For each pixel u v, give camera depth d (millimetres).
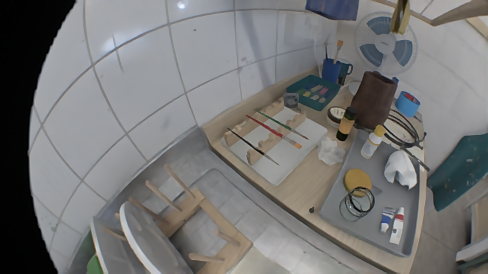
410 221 265
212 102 352
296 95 481
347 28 614
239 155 375
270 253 249
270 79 486
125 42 114
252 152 330
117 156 190
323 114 507
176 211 260
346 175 339
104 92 124
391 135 466
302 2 366
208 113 359
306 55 574
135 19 102
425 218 1087
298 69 586
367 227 270
